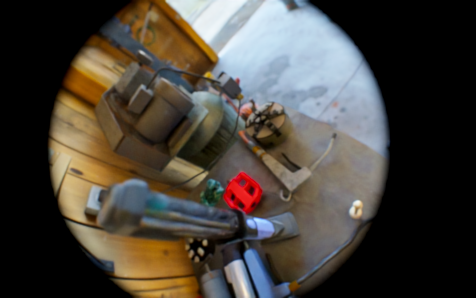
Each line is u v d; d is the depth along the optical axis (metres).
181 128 0.559
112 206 0.103
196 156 0.707
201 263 0.384
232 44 3.330
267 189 0.392
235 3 5.331
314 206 0.302
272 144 0.427
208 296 0.295
